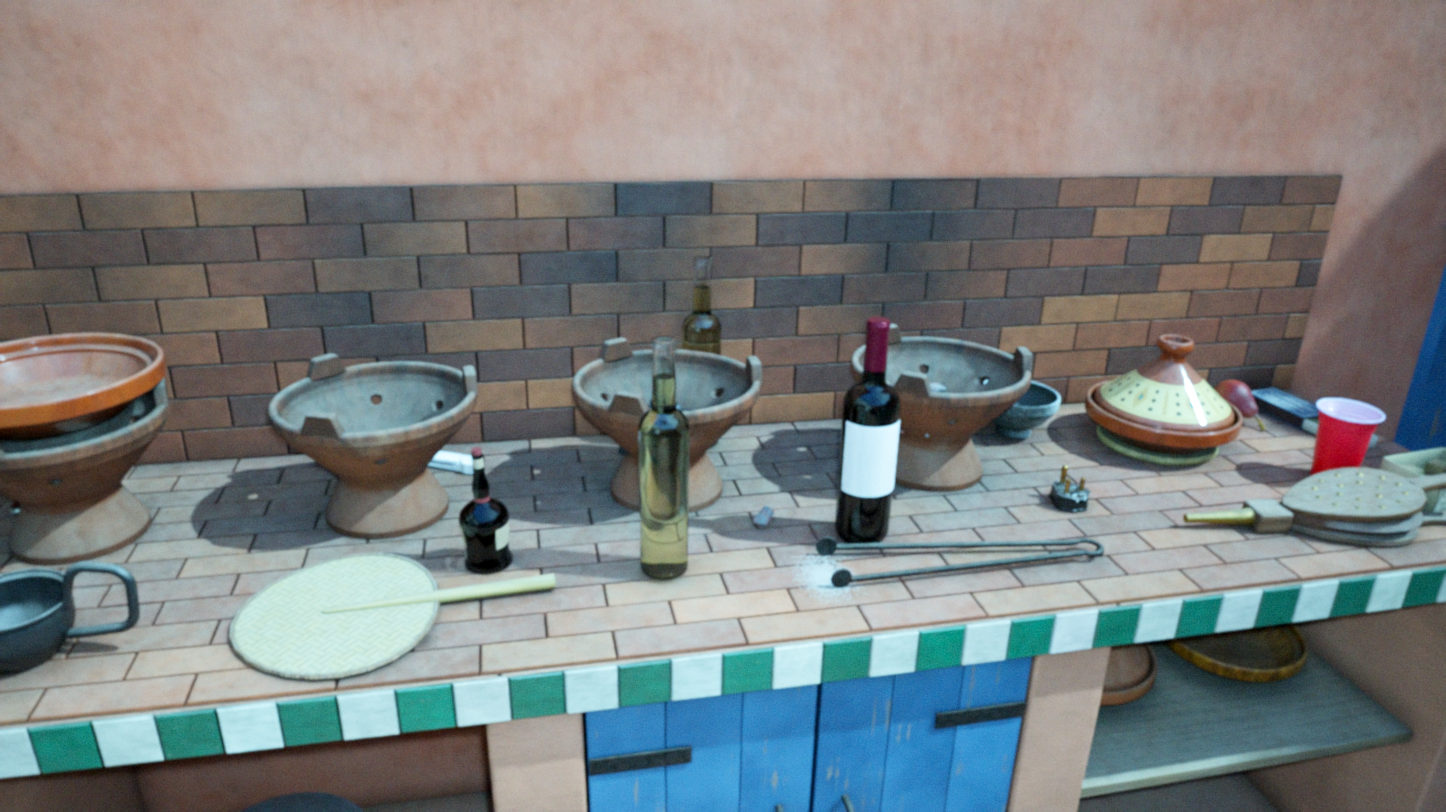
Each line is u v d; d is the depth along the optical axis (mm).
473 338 1571
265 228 1443
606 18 1442
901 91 1576
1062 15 1585
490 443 1641
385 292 1515
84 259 1405
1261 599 1301
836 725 1260
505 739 1155
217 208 1418
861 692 1248
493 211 1503
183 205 1407
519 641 1147
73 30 1303
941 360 1636
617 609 1207
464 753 1875
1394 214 1867
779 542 1365
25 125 1332
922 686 1266
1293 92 1724
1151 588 1277
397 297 1522
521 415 1636
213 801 1798
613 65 1469
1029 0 1564
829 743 1269
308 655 1096
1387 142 1804
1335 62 1720
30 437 1186
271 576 1255
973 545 1342
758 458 1612
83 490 1248
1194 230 1777
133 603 1074
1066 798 1399
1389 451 1695
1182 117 1697
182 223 1415
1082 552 1326
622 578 1272
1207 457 1630
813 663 1177
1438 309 1980
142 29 1320
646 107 1502
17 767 1008
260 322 1491
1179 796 1938
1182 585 1285
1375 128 1787
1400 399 2045
